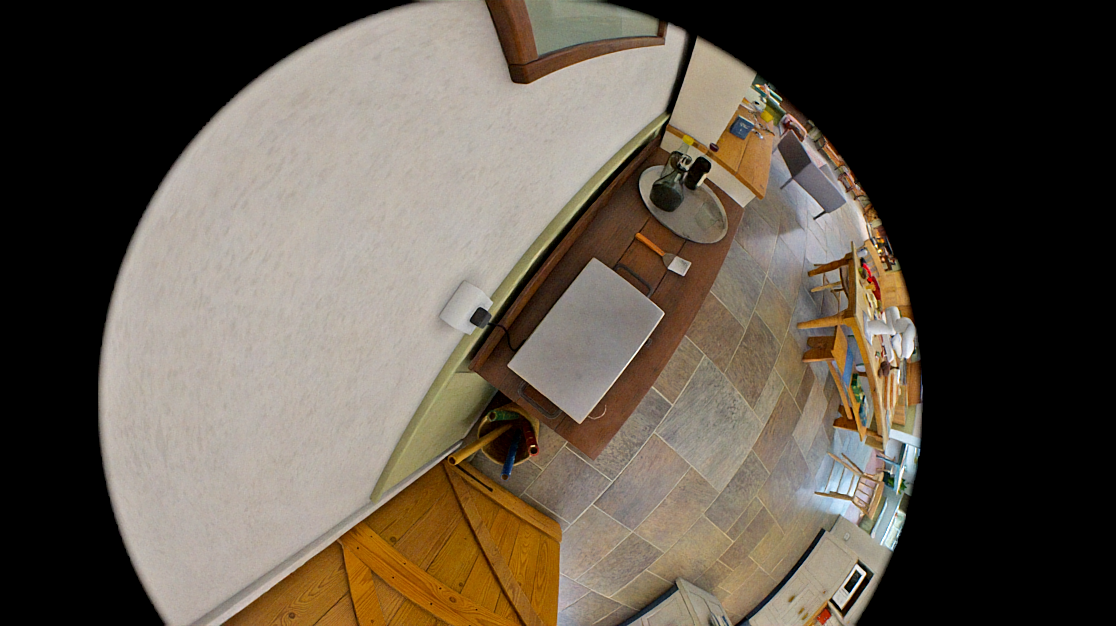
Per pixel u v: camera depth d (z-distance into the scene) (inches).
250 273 4.23
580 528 62.37
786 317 43.22
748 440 50.82
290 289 6.18
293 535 14.58
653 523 58.53
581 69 4.81
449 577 30.40
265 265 4.60
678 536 57.41
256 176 2.14
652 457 57.08
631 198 23.25
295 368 8.59
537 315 27.41
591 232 25.02
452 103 4.70
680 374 53.68
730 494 53.15
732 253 45.49
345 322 9.99
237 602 6.64
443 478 52.64
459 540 38.82
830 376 38.92
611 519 60.59
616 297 23.93
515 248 19.72
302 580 16.21
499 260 19.07
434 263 12.81
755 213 39.65
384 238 8.56
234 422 6.21
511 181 11.94
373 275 9.61
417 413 25.66
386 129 4.23
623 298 23.80
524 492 64.09
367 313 10.98
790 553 46.78
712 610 44.59
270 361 7.03
